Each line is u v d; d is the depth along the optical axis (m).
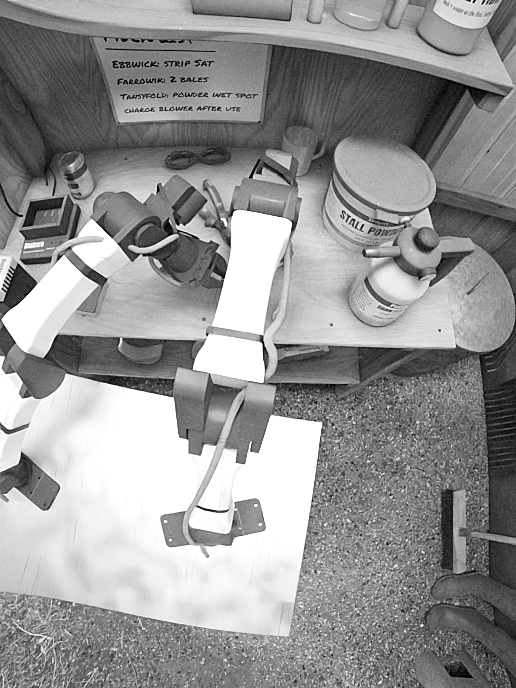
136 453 0.656
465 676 1.216
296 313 0.741
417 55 0.431
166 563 0.591
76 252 0.396
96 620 1.134
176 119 0.763
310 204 0.837
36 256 0.679
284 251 0.405
